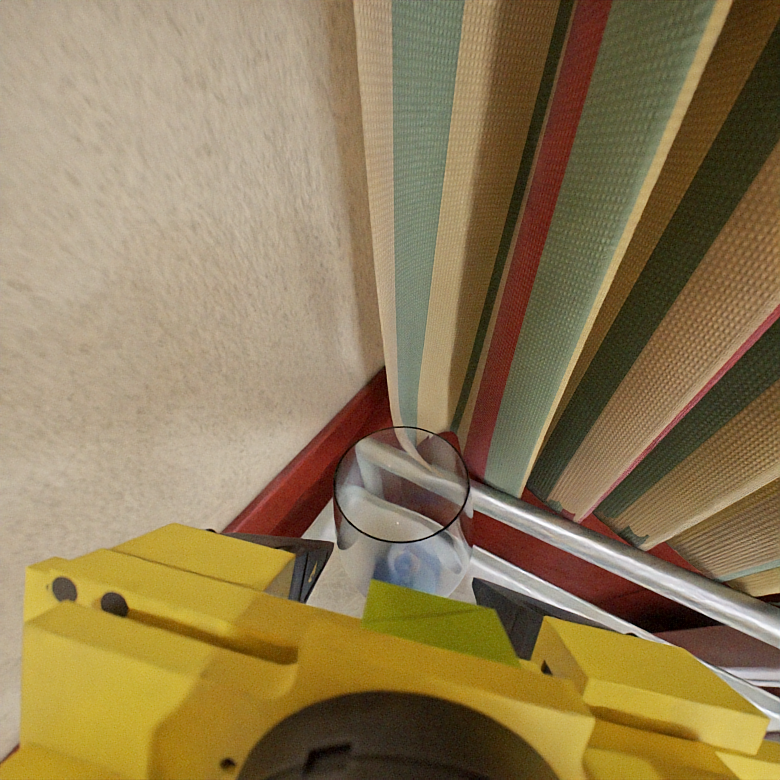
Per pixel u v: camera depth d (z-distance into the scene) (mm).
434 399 263
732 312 86
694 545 186
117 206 129
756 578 169
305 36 169
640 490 175
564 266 101
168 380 177
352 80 207
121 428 165
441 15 92
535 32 108
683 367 104
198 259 167
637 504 181
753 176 74
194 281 169
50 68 99
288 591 82
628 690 57
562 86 90
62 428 142
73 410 143
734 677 202
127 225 135
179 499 214
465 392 258
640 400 124
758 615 163
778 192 70
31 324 120
